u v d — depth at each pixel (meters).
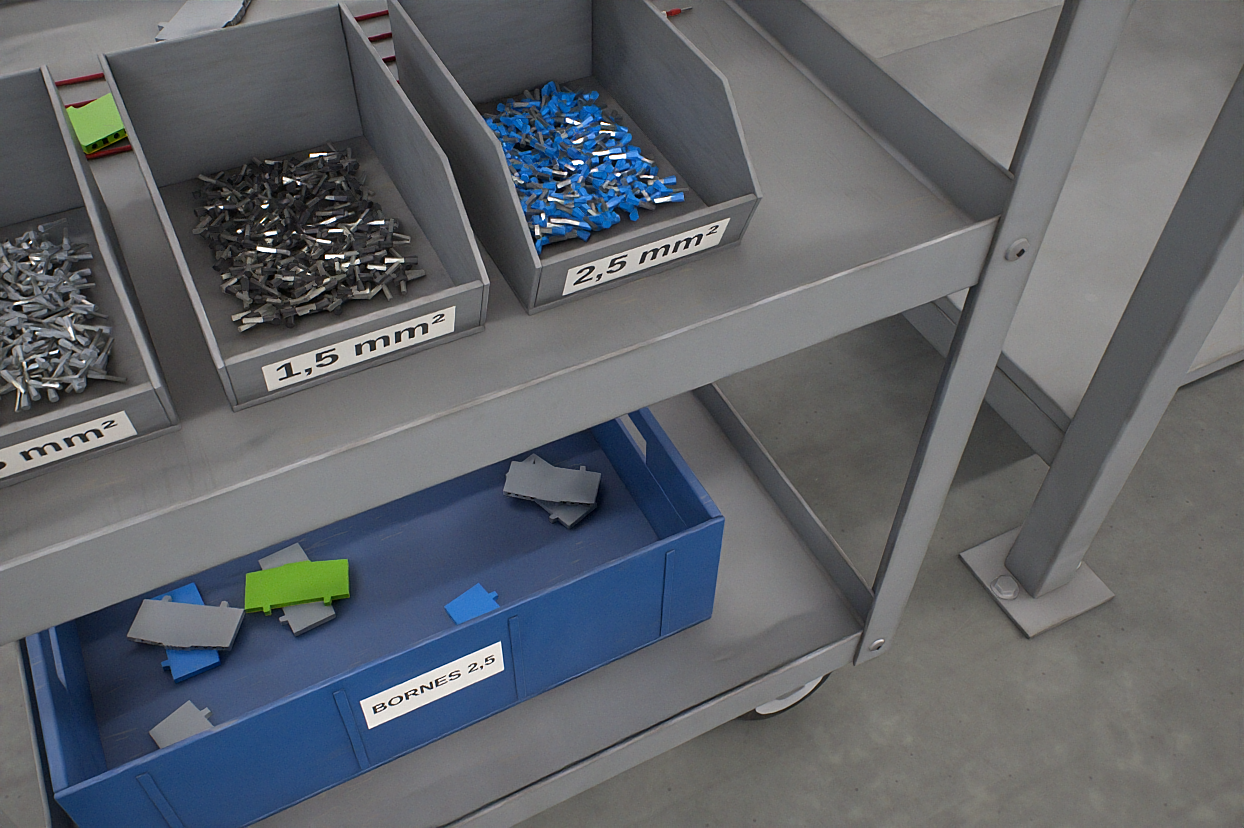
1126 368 0.774
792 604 0.815
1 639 0.391
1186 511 1.033
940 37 1.564
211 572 0.819
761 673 0.778
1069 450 0.855
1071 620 0.956
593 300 0.511
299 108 0.557
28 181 0.520
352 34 0.526
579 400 0.448
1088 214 1.014
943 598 0.967
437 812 0.711
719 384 1.127
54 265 0.514
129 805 0.626
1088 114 0.469
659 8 0.680
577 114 0.582
